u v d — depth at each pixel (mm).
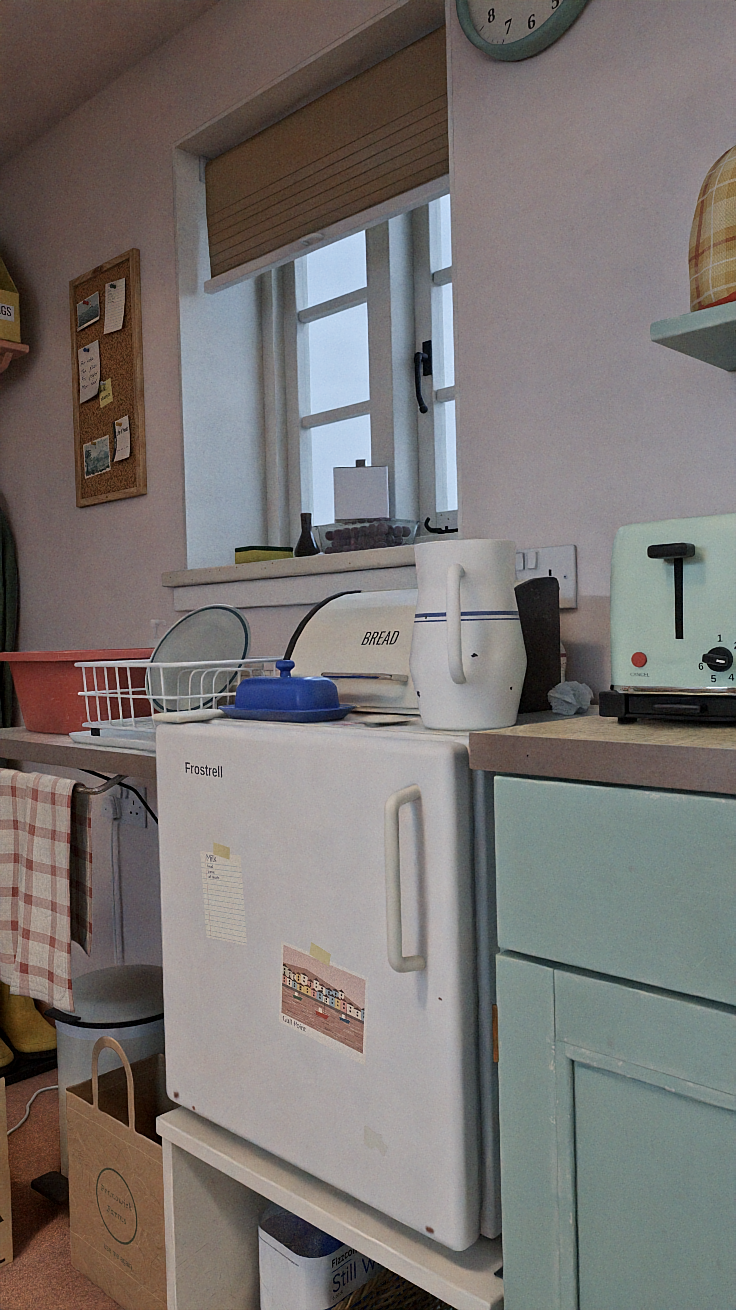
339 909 1031
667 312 1276
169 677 1588
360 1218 1046
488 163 1464
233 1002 1162
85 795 1419
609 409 1339
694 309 1079
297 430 2143
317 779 1048
